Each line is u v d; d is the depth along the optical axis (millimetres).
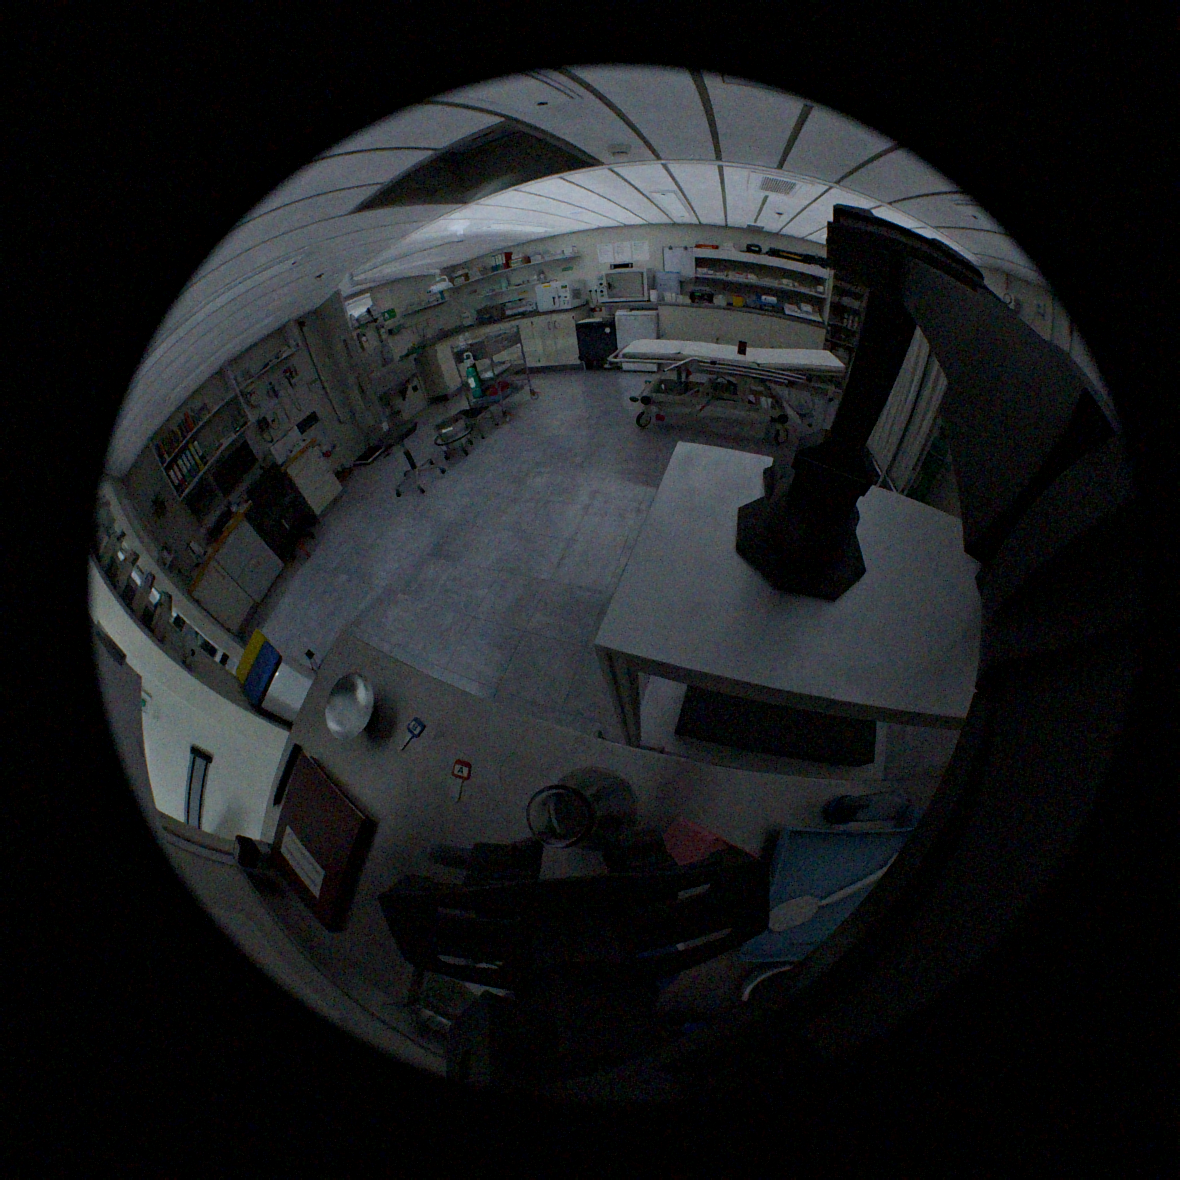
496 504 2078
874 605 363
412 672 378
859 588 382
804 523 352
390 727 330
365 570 1828
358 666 384
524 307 3470
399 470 2642
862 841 197
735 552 436
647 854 113
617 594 408
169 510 757
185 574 1069
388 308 2465
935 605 348
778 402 2240
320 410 2291
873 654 322
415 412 3702
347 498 2506
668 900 88
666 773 293
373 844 232
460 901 67
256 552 1641
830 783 260
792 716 907
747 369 1861
